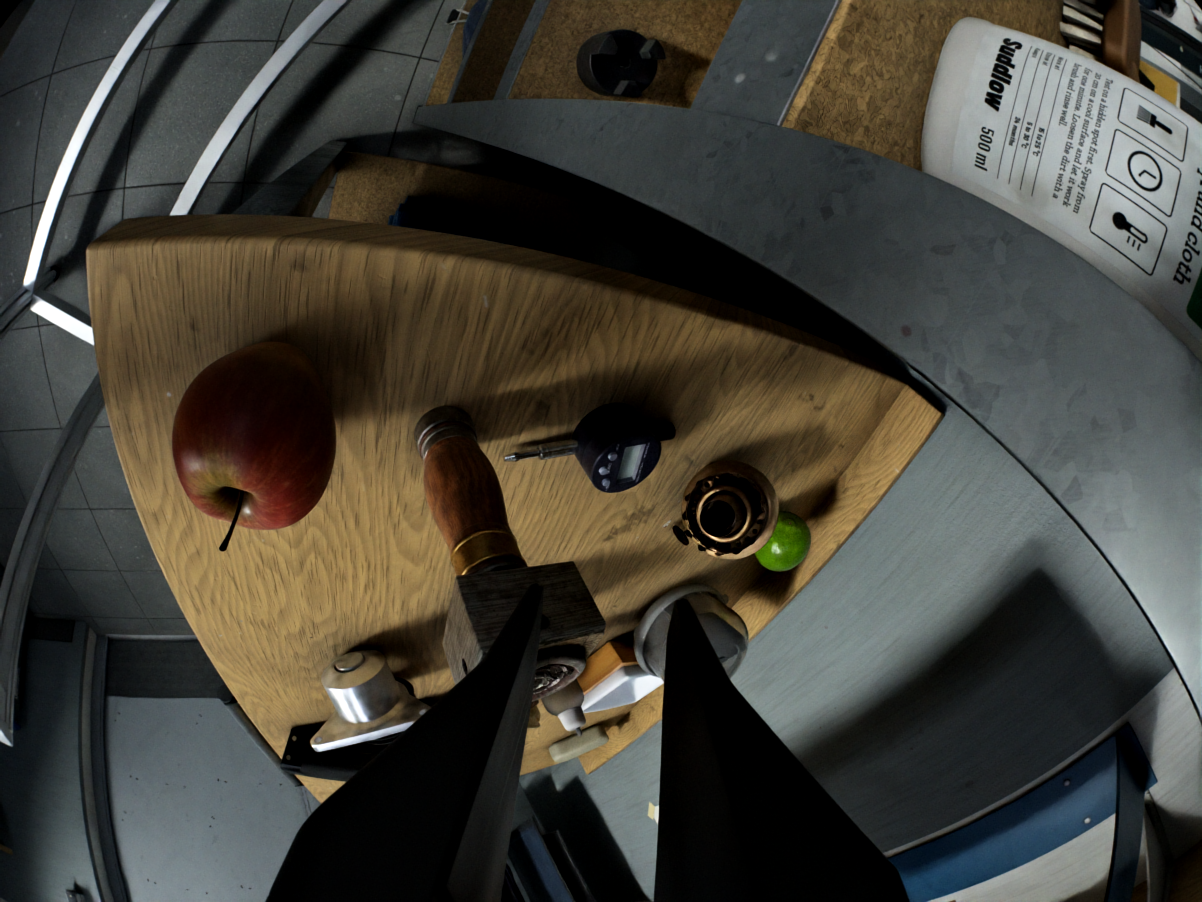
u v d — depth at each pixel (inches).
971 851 11.01
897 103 3.52
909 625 16.29
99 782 22.98
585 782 38.95
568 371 8.39
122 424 4.52
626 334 8.40
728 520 12.89
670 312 8.48
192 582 7.06
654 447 9.32
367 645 11.34
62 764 18.42
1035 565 11.87
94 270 3.02
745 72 3.67
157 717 37.15
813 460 15.81
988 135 3.06
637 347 8.73
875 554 17.92
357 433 7.15
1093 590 9.65
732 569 19.31
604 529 12.51
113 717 31.86
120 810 22.85
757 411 12.03
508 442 8.90
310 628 9.79
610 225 29.09
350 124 25.15
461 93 15.90
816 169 3.14
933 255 2.46
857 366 12.97
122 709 33.82
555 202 29.21
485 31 14.05
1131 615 8.05
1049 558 11.39
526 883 37.91
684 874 2.39
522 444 9.10
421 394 7.28
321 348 5.88
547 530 11.39
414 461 8.13
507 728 2.72
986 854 10.31
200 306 4.43
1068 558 10.71
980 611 13.65
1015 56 2.19
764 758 2.33
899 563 16.93
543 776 47.12
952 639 14.54
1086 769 7.90
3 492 19.05
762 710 22.68
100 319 3.46
